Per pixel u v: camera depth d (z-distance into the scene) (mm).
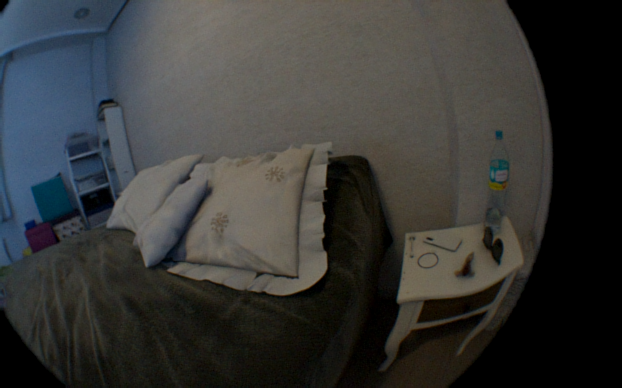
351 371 487
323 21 736
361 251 466
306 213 553
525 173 241
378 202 741
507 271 145
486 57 297
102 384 112
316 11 736
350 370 495
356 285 386
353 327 388
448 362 195
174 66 1277
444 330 414
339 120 818
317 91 838
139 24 1442
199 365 231
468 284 247
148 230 636
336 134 839
